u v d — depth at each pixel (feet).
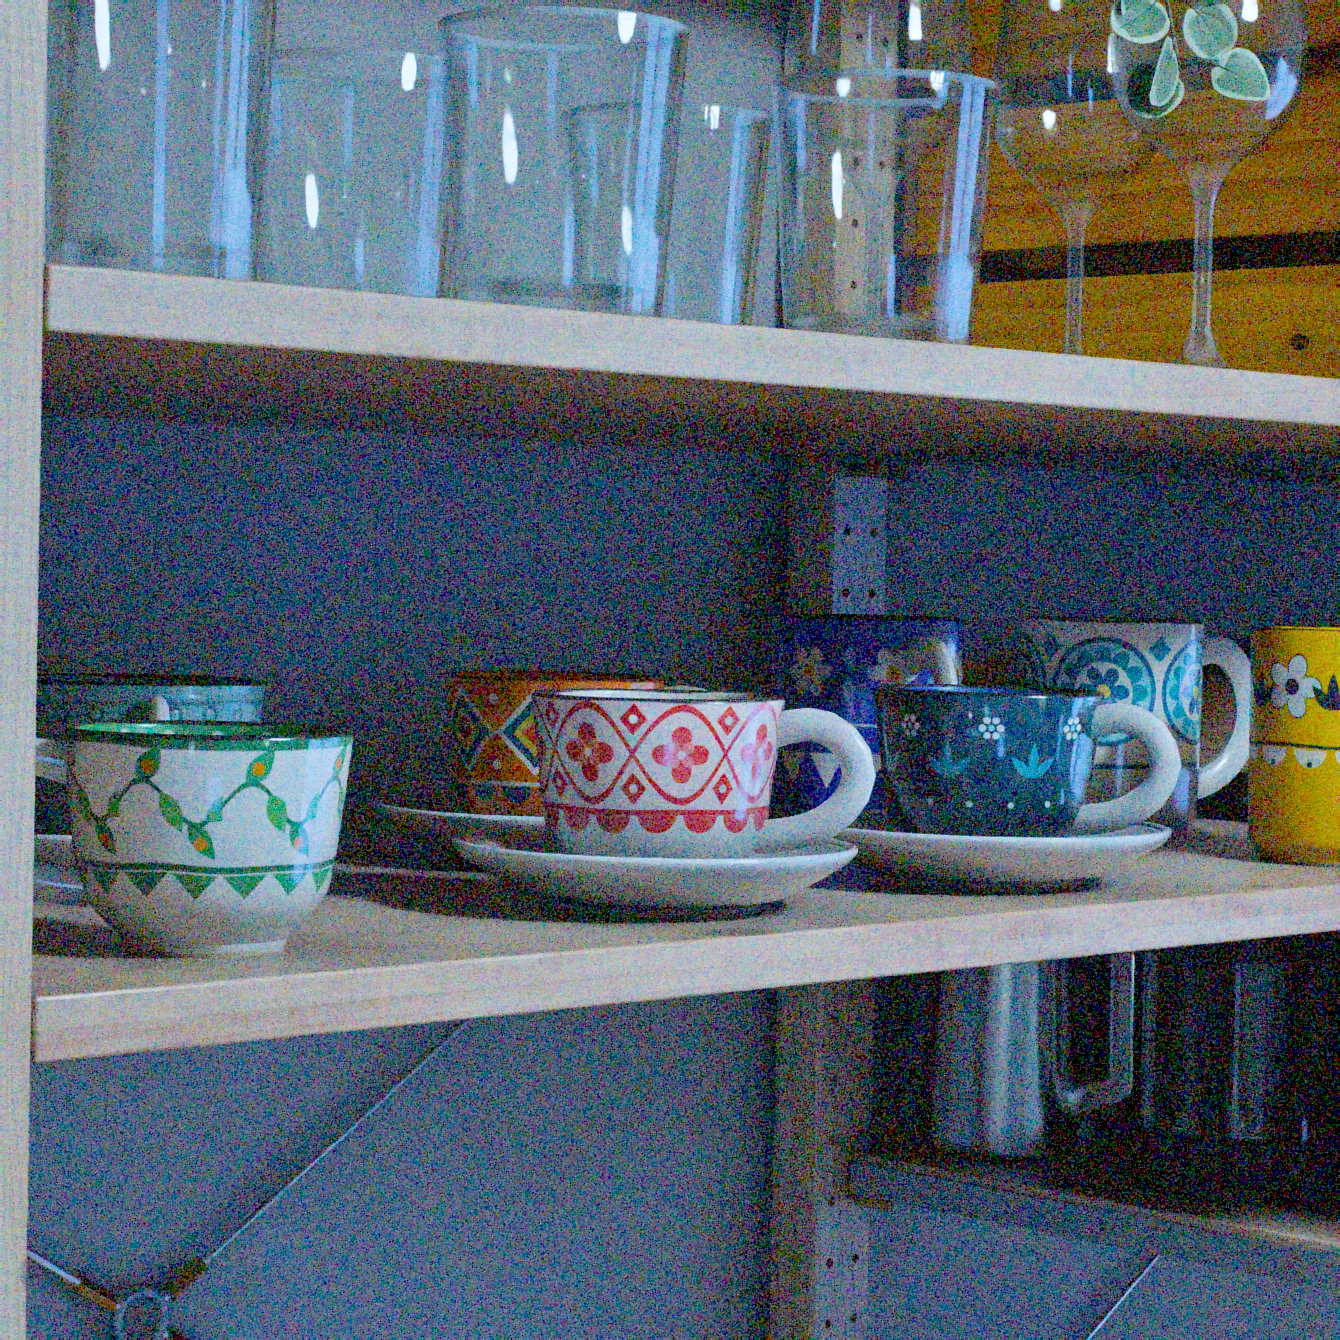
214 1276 5.230
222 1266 5.240
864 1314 6.027
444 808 4.509
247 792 3.227
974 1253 6.472
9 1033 2.950
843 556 5.913
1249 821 4.670
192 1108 5.189
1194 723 5.021
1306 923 4.282
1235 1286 7.051
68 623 5.000
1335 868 4.556
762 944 3.604
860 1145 6.002
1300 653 4.566
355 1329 5.428
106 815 3.247
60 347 3.195
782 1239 5.984
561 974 3.406
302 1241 5.347
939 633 4.712
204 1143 5.207
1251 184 5.483
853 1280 6.003
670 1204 5.905
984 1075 5.911
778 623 4.766
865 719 4.682
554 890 3.714
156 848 3.228
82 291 2.981
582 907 3.757
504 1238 5.641
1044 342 5.779
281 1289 5.321
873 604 5.971
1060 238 5.754
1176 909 4.097
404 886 4.026
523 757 4.254
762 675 6.012
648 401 4.034
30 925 2.961
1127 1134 6.226
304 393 4.028
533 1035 5.668
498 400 4.097
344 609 5.356
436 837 4.253
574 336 3.385
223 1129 5.231
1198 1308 6.966
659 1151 5.882
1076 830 4.171
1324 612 7.177
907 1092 6.321
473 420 4.736
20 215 2.926
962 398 3.797
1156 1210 5.508
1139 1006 6.184
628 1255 5.840
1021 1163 5.899
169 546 5.120
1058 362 3.904
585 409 4.295
